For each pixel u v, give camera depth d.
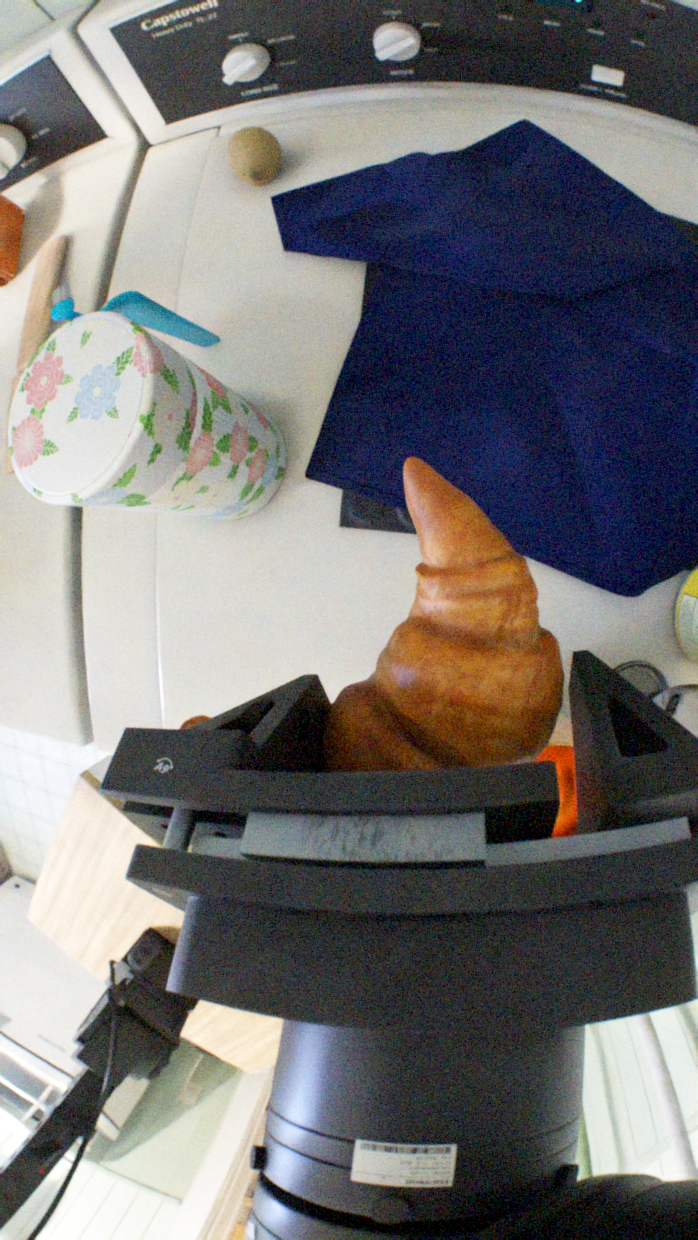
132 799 0.085
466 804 0.069
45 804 1.520
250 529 0.298
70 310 0.138
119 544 0.330
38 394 0.149
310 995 0.053
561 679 0.116
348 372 0.274
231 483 0.230
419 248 0.242
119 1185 0.523
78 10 0.118
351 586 0.292
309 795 0.076
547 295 0.248
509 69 0.203
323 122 0.256
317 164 0.263
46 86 0.183
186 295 0.289
